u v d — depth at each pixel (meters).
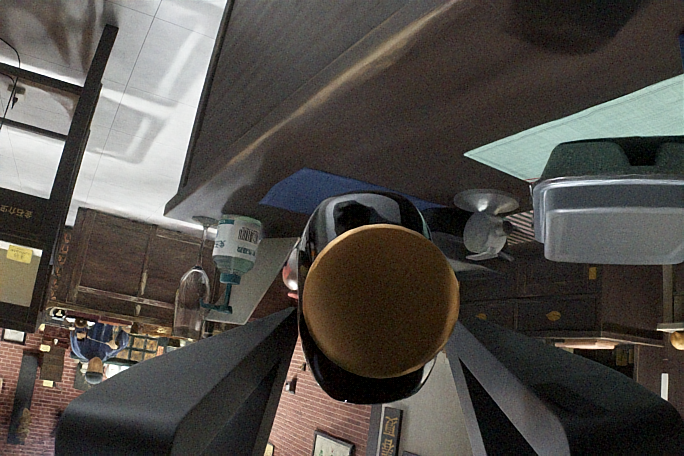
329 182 0.623
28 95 2.250
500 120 0.414
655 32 0.271
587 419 0.067
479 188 0.580
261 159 0.575
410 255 0.100
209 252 5.166
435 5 0.292
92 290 4.465
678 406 2.004
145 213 4.479
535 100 0.374
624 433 0.065
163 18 1.582
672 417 0.065
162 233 4.924
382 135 0.475
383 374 0.097
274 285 5.483
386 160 0.534
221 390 0.086
